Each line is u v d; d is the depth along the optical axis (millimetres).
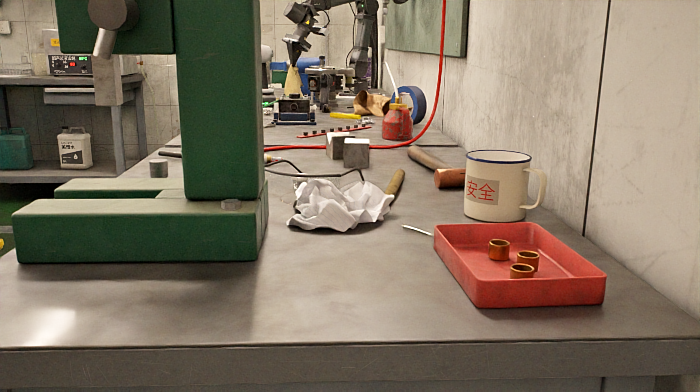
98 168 4276
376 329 533
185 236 679
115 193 776
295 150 1395
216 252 685
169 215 672
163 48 670
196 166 705
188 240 680
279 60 4531
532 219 868
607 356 529
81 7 655
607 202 772
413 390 567
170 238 678
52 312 561
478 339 518
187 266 677
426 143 1506
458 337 520
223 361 511
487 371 527
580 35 848
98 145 4623
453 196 993
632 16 708
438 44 1747
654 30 662
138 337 515
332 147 1284
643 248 687
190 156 701
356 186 930
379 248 741
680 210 617
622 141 733
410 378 525
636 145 701
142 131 4504
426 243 761
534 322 549
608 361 530
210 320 548
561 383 573
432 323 545
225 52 674
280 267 677
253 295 602
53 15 4372
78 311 564
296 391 561
